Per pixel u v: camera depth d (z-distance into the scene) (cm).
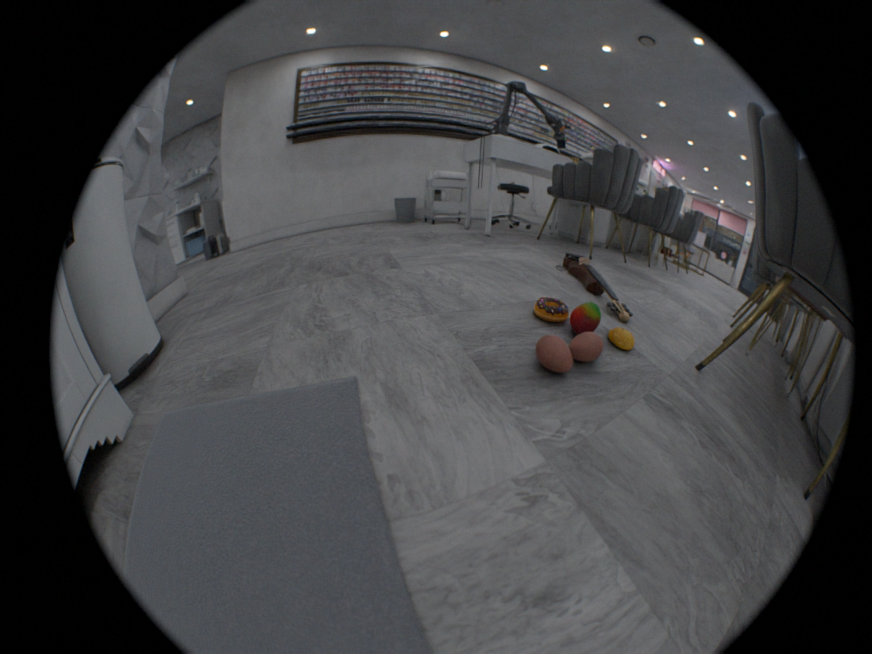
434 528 20.5
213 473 19.1
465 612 13.1
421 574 16.3
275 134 133.8
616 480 23.8
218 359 39.1
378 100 153.3
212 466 19.9
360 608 12.2
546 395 36.9
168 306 64.6
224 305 64.0
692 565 10.9
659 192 127.8
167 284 63.6
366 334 49.4
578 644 8.5
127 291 22.1
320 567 14.8
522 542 19.1
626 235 215.5
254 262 119.2
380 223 231.1
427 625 11.9
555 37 77.6
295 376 37.5
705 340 58.2
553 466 26.6
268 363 39.7
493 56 135.0
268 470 22.3
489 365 42.8
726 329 72.2
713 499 16.9
